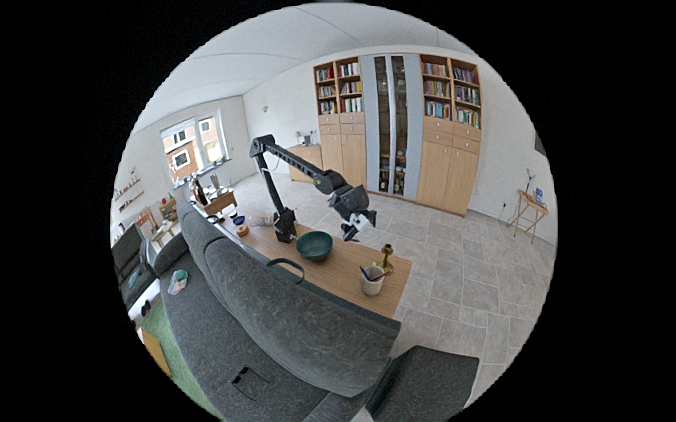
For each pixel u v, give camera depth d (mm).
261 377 481
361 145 2270
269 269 420
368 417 471
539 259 937
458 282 1190
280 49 1319
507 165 1348
